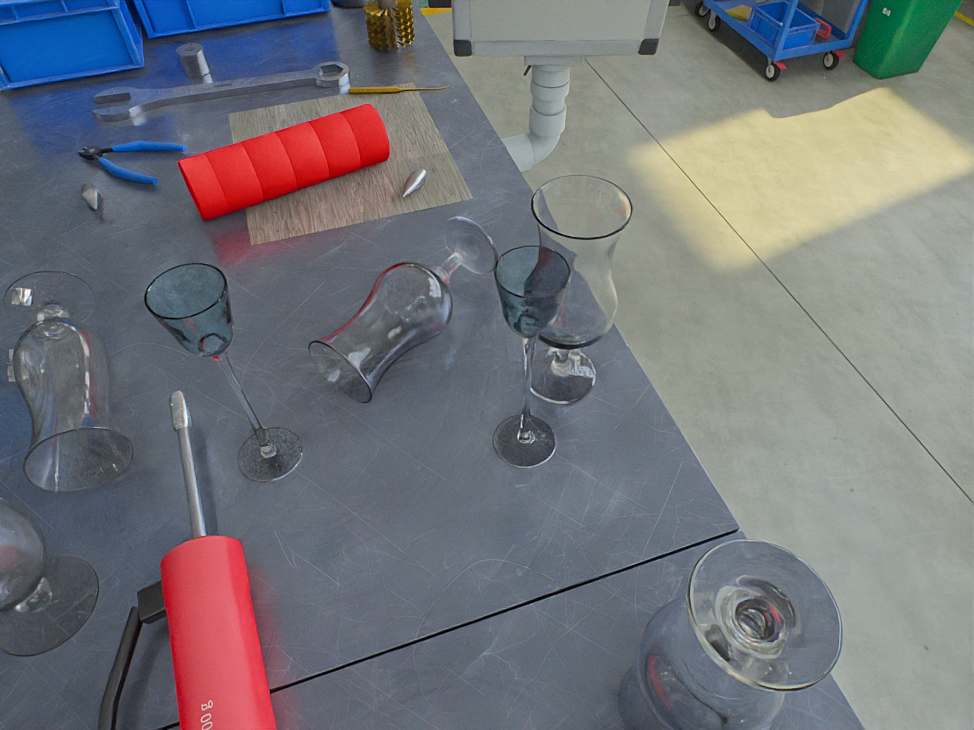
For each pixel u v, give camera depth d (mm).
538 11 1543
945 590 1811
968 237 2723
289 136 787
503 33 1592
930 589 1813
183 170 747
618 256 2653
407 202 823
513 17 1555
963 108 3338
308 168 798
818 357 2325
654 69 3585
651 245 2694
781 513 1954
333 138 801
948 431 2133
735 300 2499
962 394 2225
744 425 2148
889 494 1993
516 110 3329
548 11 1543
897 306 2479
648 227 2764
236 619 458
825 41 3504
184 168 748
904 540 1901
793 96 3410
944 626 1751
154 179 839
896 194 2902
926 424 2150
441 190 838
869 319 2438
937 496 1988
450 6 1641
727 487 2008
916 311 2463
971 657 1703
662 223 2780
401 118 942
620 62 3633
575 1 1523
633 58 3660
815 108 3339
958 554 1875
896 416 2174
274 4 1114
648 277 2577
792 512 1956
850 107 3344
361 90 973
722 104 3363
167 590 471
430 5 1638
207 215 773
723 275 2584
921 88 3459
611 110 3329
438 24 3918
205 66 1014
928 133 3198
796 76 3537
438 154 887
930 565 1855
